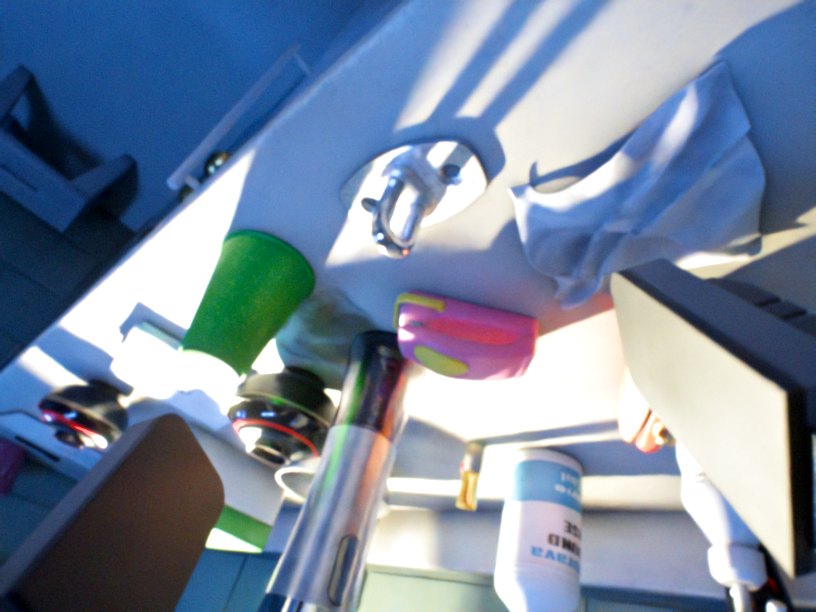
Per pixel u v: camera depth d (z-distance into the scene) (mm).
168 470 78
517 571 454
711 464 56
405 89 252
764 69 203
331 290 405
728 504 362
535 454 522
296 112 281
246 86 1286
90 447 1102
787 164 231
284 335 482
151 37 1245
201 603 1097
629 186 245
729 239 244
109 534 63
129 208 1820
